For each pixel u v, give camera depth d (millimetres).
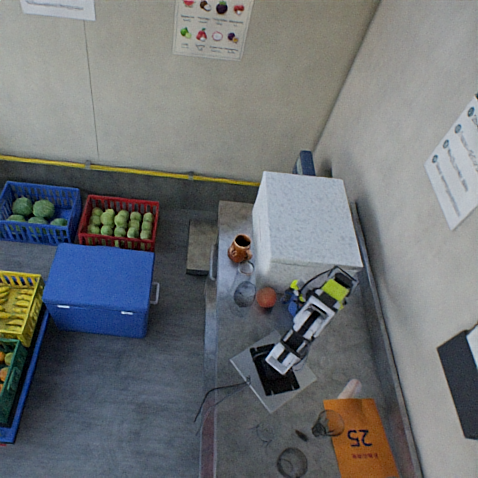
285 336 1285
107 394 2219
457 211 1182
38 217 2730
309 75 2127
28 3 1943
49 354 2326
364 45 1942
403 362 1375
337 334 1554
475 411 1000
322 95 2213
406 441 1274
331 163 2211
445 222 1235
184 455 2070
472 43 1196
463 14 1249
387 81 1683
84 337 2399
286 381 1414
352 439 1331
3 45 2125
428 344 1256
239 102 2286
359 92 1945
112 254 2264
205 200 2942
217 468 1260
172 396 2236
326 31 1943
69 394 2205
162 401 2217
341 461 1293
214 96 2268
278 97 2243
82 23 2002
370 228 1700
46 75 2244
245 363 1451
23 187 2807
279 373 1369
